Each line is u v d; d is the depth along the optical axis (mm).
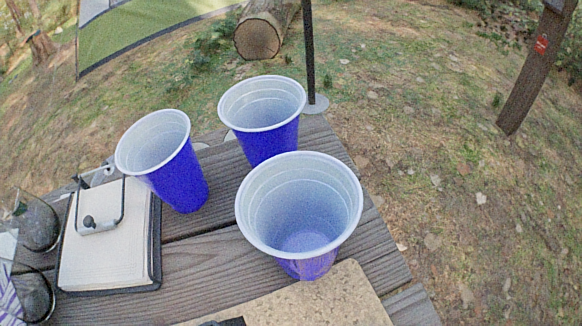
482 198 1038
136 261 252
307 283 246
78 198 299
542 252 782
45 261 274
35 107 2413
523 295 697
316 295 237
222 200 325
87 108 1990
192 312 237
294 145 292
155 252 280
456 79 1666
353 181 189
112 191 320
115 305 239
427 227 1003
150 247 261
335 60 1903
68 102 2190
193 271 267
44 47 4144
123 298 245
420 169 1198
